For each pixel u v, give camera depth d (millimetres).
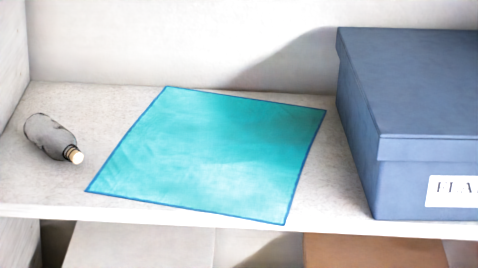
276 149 1152
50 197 1029
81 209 1016
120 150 1130
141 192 1045
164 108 1239
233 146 1153
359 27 1233
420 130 970
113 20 1276
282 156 1137
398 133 961
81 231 1359
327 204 1045
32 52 1301
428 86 1072
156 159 1115
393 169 987
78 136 1160
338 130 1210
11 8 1176
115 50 1297
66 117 1205
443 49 1177
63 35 1288
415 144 966
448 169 991
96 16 1273
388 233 1025
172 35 1285
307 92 1323
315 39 1284
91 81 1321
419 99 1039
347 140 1178
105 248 1324
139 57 1302
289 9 1264
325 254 1337
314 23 1273
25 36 1261
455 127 980
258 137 1178
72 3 1265
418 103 1029
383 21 1270
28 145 1133
